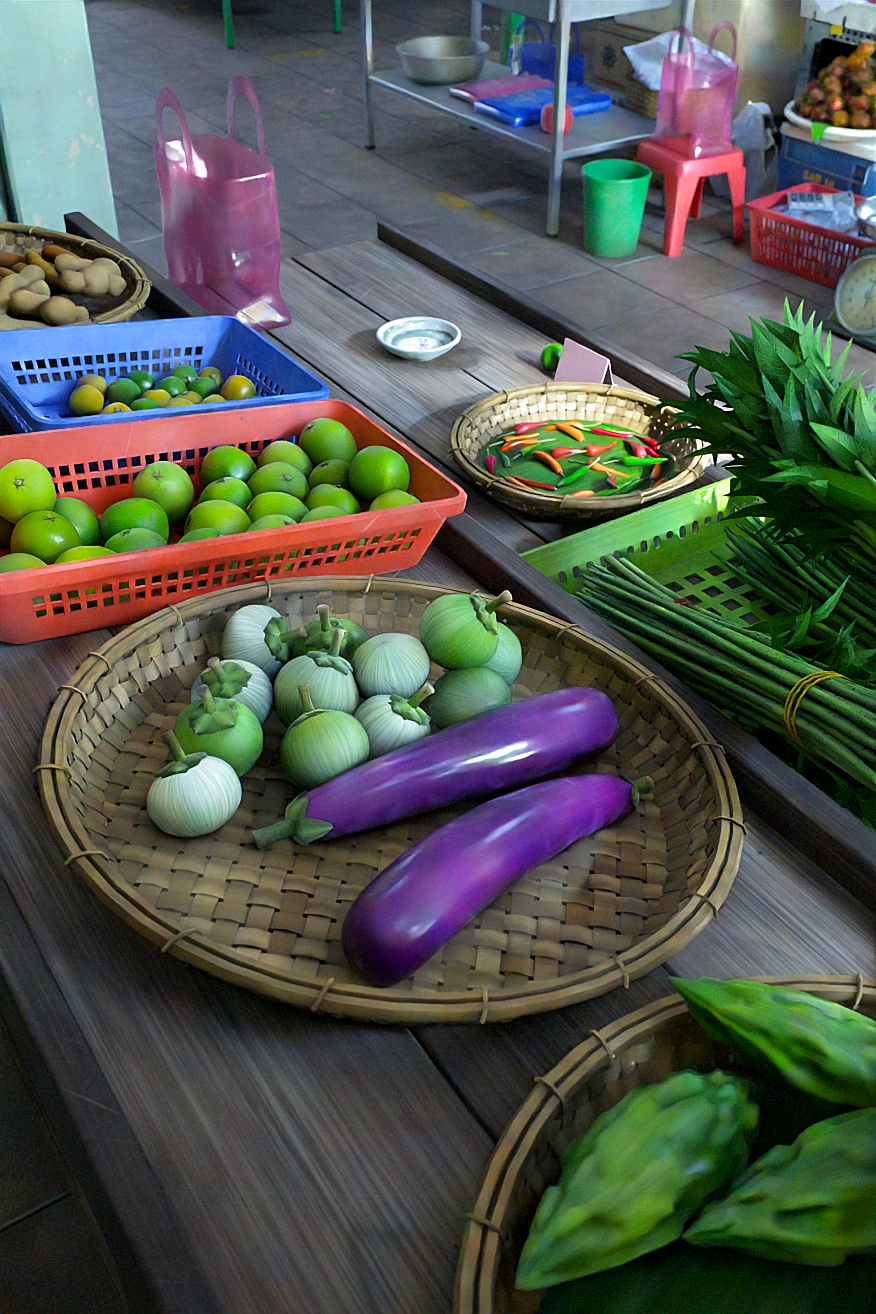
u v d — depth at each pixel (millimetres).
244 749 703
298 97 4951
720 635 828
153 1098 549
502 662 804
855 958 678
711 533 1151
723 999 556
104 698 748
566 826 683
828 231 3333
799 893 716
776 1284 509
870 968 673
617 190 3469
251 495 958
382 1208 519
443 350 1450
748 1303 500
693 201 3839
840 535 870
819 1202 489
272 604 846
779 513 911
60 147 2539
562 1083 531
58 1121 599
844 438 845
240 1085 560
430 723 801
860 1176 497
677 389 1369
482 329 1545
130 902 587
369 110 4333
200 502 948
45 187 2563
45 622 812
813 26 3852
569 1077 534
